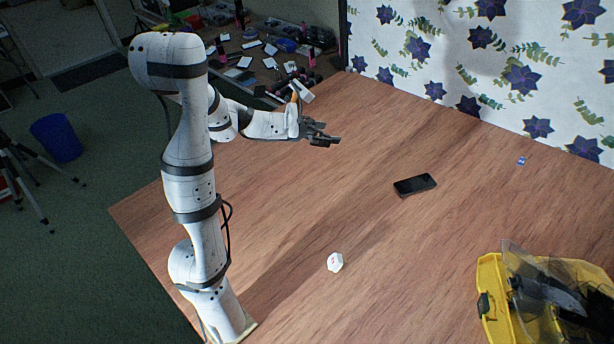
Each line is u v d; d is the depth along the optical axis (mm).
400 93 1732
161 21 3273
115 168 2953
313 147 1498
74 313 2028
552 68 1226
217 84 3826
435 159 1374
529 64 1273
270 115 945
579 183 1219
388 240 1128
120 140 3243
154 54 553
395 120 1579
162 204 1341
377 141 1486
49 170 3022
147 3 3431
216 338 901
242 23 2873
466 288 988
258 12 3079
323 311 981
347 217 1211
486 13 1289
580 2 1080
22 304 2104
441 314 943
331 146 1491
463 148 1404
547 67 1236
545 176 1257
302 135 990
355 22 1748
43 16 6293
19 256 2371
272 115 948
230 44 2729
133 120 3469
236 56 2524
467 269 1029
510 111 1413
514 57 1298
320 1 2474
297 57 2454
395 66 1711
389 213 1206
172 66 552
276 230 1200
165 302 2024
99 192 2757
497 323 910
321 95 1788
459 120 1535
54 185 2871
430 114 1586
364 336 921
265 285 1055
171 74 557
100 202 2674
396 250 1099
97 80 4196
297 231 1189
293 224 1212
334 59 2339
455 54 1458
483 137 1440
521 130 1420
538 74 1269
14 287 2197
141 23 4586
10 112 3837
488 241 1089
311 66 2312
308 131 998
